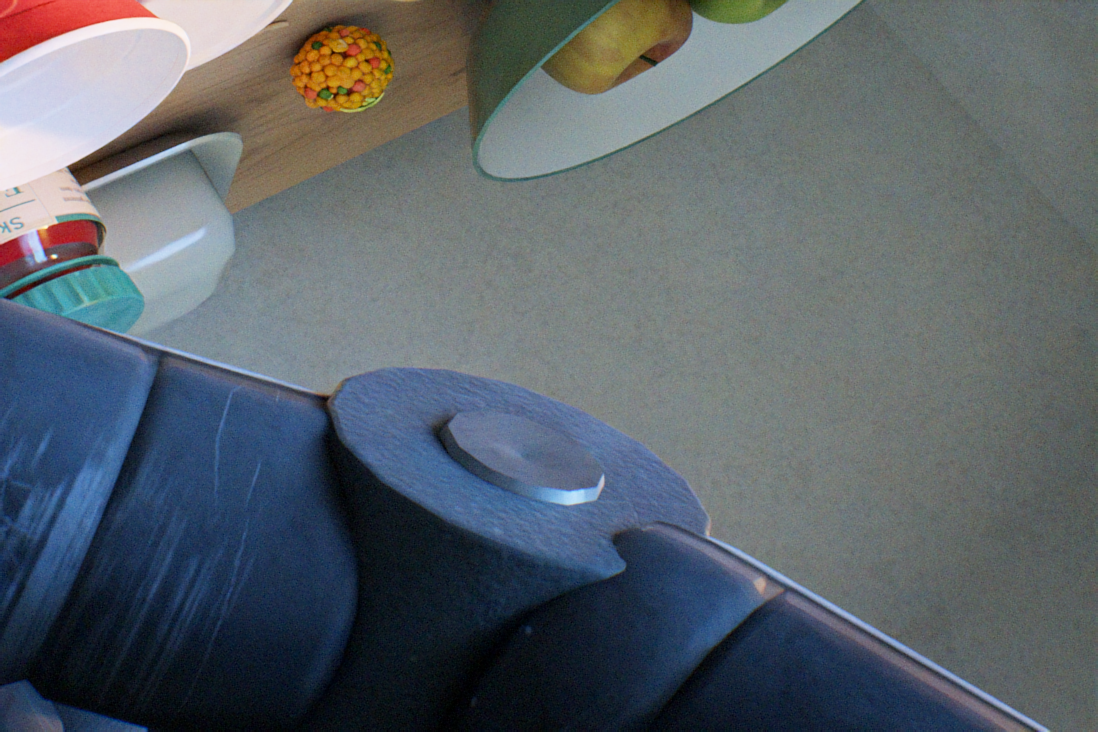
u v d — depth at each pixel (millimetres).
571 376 1092
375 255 1112
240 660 83
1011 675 1044
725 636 82
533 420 94
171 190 923
